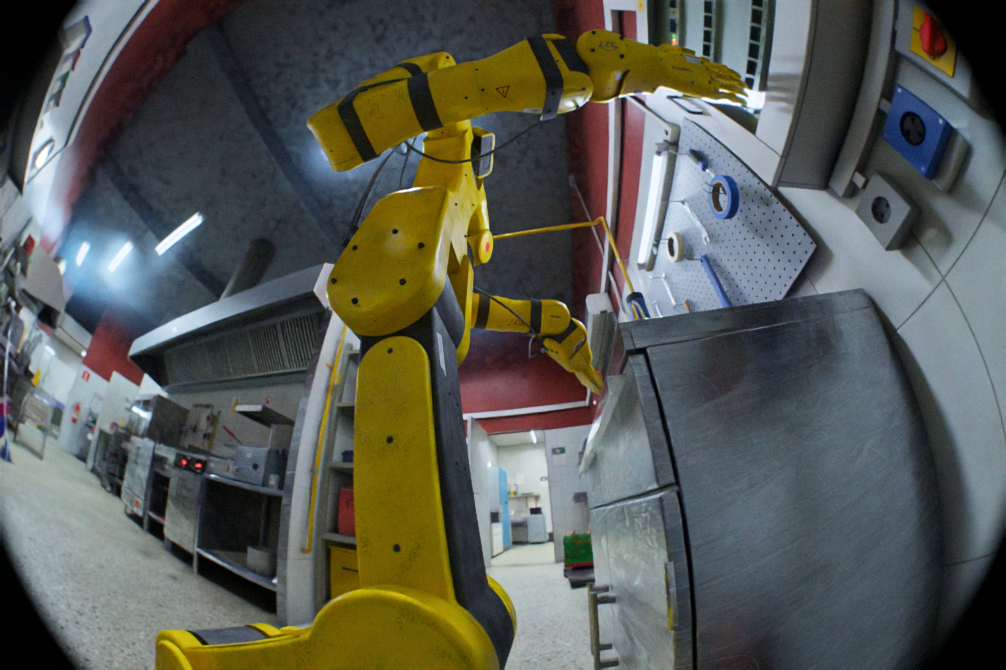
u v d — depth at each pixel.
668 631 0.186
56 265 1.124
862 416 0.212
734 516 0.217
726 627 0.158
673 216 1.000
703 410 0.281
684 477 0.251
